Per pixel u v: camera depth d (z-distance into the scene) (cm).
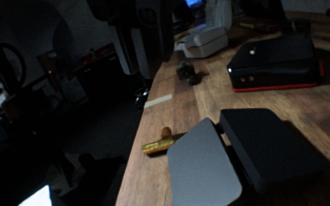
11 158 311.7
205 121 20.3
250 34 61.9
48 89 425.8
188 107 32.9
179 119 30.5
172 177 17.6
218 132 18.5
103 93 341.7
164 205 17.0
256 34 59.0
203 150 17.1
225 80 36.7
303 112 19.7
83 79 332.4
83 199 143.9
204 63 51.6
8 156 331.6
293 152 13.1
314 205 10.5
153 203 17.7
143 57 10.5
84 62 360.5
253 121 17.9
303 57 22.0
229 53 51.2
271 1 54.0
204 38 54.4
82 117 348.0
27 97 155.2
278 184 10.8
